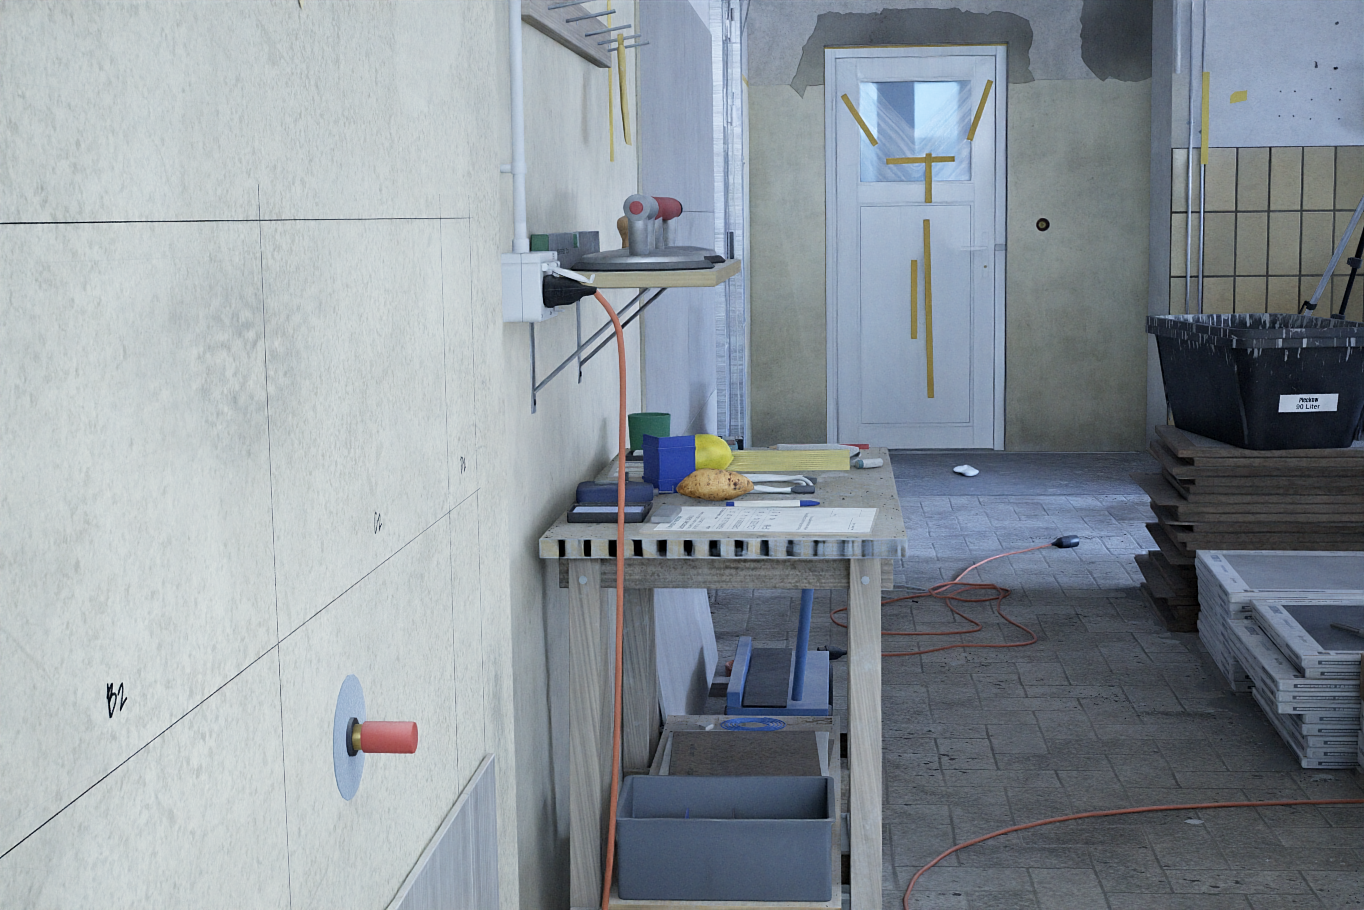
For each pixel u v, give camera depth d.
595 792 2.656
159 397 1.104
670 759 3.256
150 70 1.089
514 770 2.314
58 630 0.958
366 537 1.591
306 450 1.411
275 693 1.330
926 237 9.247
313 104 1.432
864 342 9.403
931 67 9.178
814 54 9.156
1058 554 6.525
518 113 2.375
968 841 3.533
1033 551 6.590
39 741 0.934
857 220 9.312
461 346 1.998
